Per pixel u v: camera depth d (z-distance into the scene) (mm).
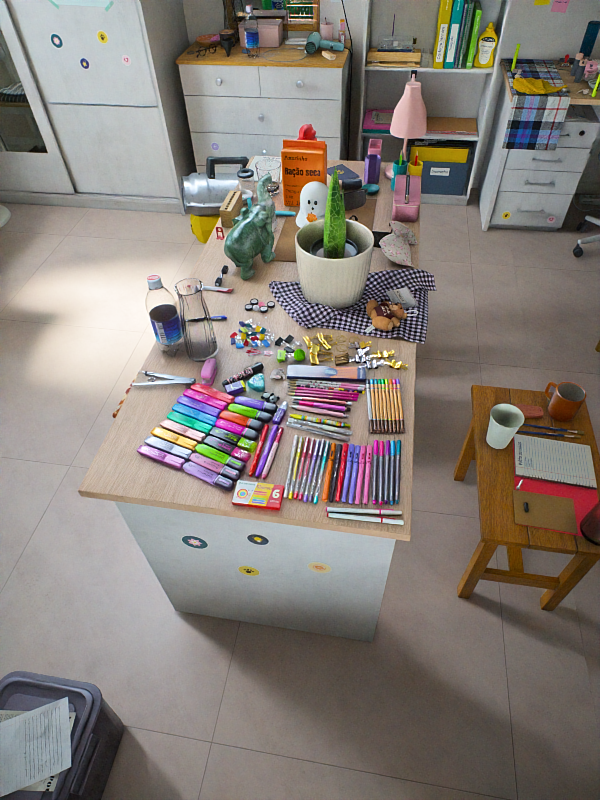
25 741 1180
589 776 1349
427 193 3265
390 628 1605
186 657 1565
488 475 1434
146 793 1348
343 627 1516
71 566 1765
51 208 3417
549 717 1438
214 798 1338
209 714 1463
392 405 1204
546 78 2673
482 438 1519
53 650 1587
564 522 1329
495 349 2421
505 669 1521
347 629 1523
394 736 1418
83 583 1725
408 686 1498
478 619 1617
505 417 1486
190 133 3264
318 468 1102
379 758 1385
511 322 2546
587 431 1526
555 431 1529
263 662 1550
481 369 2337
